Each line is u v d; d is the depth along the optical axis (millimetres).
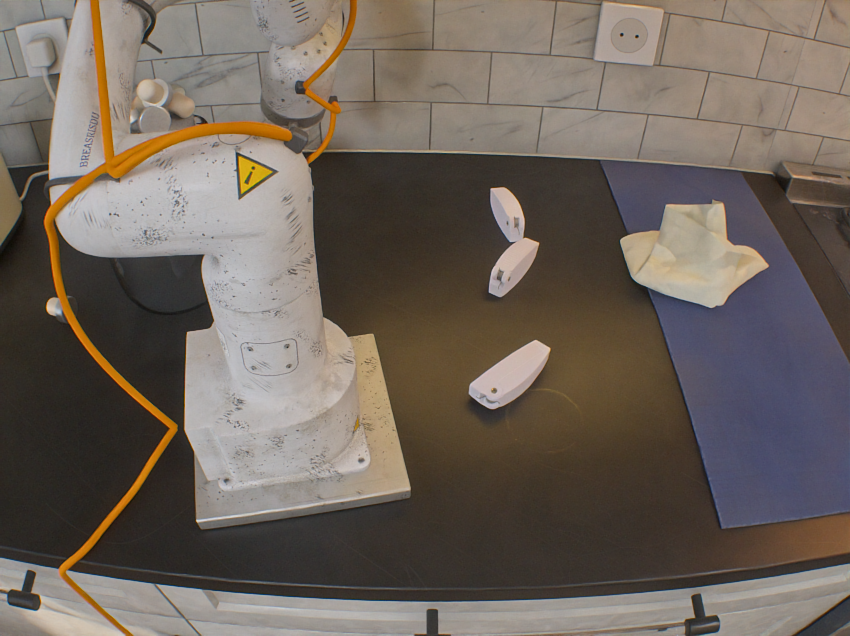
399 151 914
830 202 903
